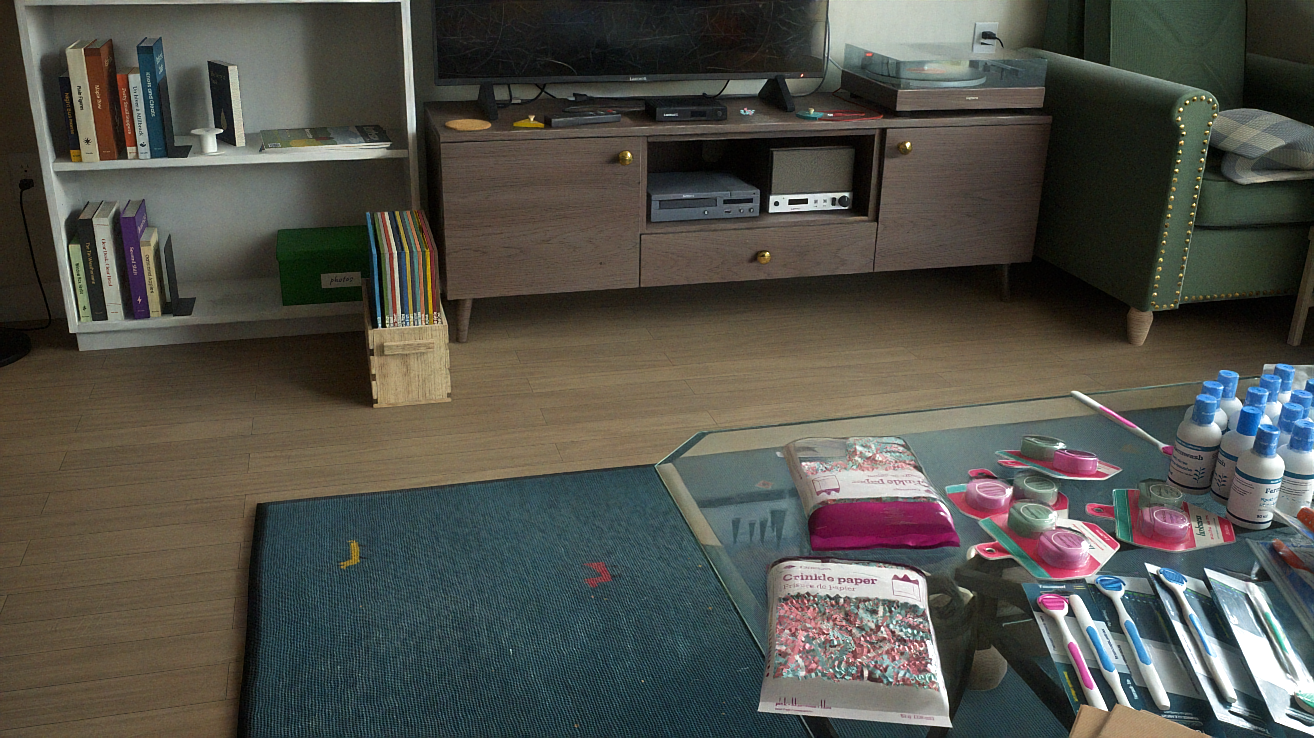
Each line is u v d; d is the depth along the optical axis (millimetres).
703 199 2823
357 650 1653
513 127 2624
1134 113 2733
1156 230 2717
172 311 2664
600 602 1783
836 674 900
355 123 2863
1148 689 929
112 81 2542
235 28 2713
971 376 2658
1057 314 3061
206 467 2169
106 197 2772
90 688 1574
